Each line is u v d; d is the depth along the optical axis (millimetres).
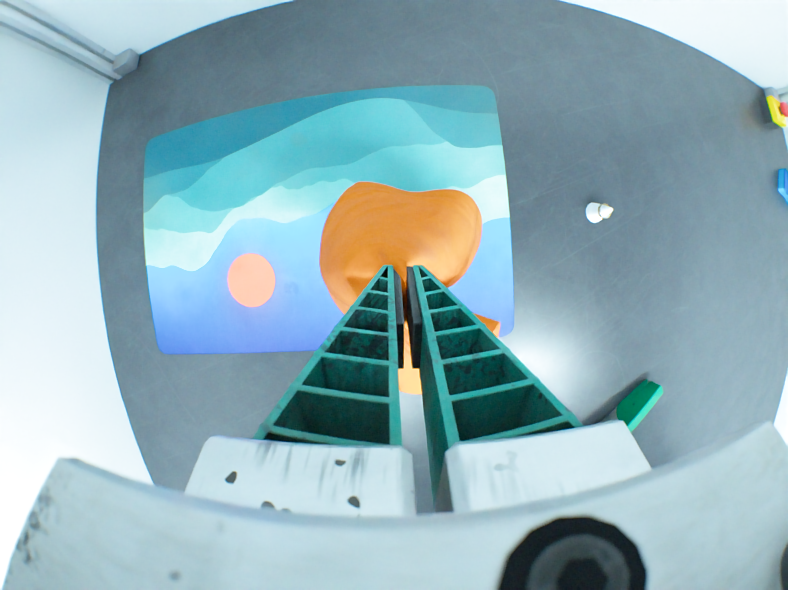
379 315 75
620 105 402
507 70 399
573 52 391
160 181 414
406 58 397
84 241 395
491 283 436
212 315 441
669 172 415
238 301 438
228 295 437
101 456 371
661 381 461
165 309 439
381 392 60
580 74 397
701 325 449
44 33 161
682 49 377
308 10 382
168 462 478
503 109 407
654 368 458
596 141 411
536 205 425
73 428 325
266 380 455
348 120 408
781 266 434
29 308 271
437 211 245
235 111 404
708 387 467
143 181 415
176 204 419
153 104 397
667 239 430
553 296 441
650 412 469
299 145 412
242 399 459
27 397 244
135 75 386
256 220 424
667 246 431
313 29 388
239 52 390
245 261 431
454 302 80
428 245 161
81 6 184
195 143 407
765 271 436
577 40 387
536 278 438
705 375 463
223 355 450
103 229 423
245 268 432
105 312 442
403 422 463
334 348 65
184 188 416
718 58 366
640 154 412
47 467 245
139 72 386
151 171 411
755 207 418
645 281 439
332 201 422
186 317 441
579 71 396
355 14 385
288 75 399
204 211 421
